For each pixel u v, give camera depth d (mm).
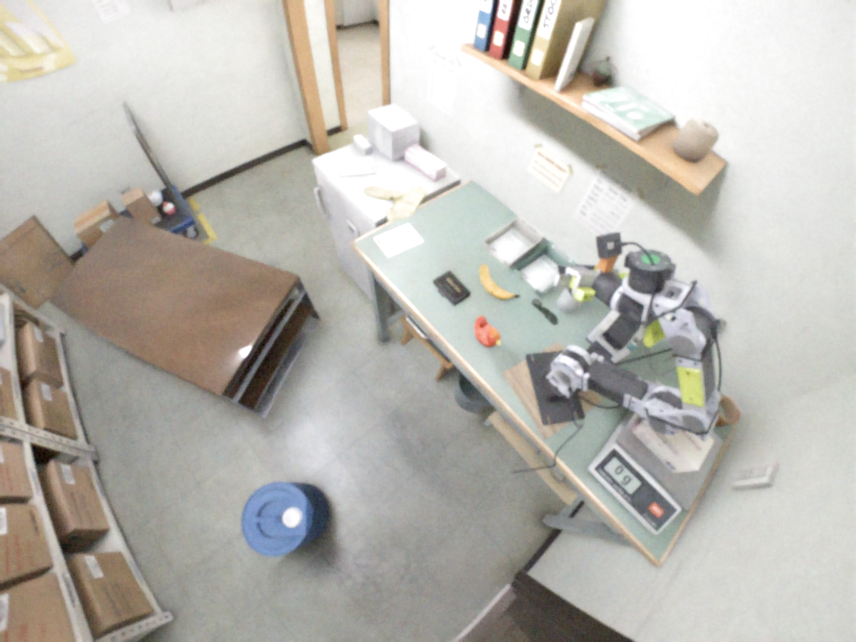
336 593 1218
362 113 2907
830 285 597
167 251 1429
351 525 1356
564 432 873
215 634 1055
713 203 731
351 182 1265
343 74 3284
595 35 703
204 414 1502
